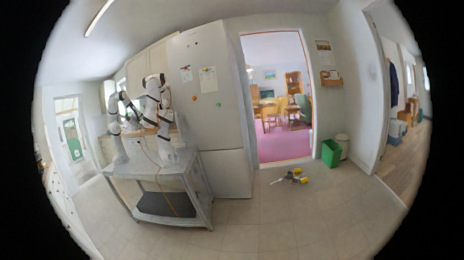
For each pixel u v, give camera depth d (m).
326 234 0.452
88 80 1.369
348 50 0.958
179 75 1.001
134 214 0.739
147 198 0.935
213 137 1.065
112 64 1.479
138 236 0.561
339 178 0.998
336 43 1.154
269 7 1.139
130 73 1.471
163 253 0.463
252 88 5.256
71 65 0.575
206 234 0.753
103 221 0.508
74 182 0.693
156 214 0.806
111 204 0.869
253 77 4.919
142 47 1.496
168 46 0.960
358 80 0.945
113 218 0.647
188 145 1.127
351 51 0.906
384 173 0.557
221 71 0.941
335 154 1.172
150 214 0.801
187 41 0.926
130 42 1.186
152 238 0.599
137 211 0.795
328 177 1.109
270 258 0.438
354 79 1.022
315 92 1.415
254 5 1.105
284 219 0.795
